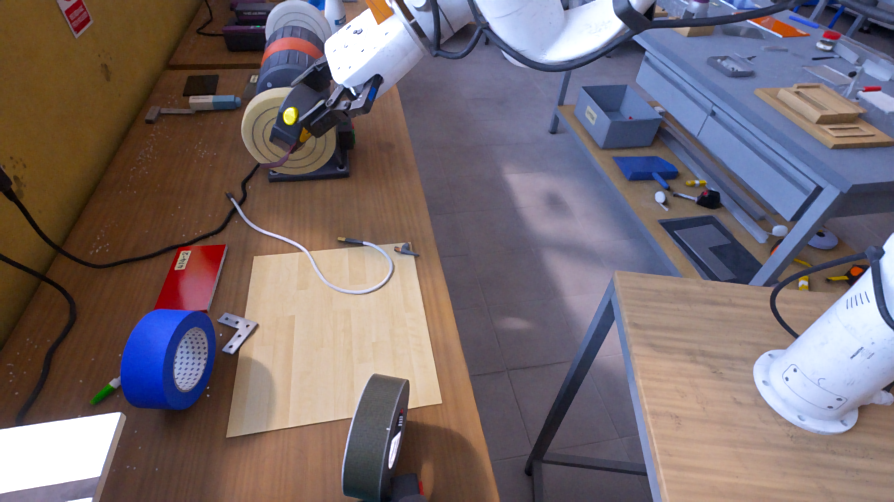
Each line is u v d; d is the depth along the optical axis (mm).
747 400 627
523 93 3332
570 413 1573
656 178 2207
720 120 1584
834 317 544
